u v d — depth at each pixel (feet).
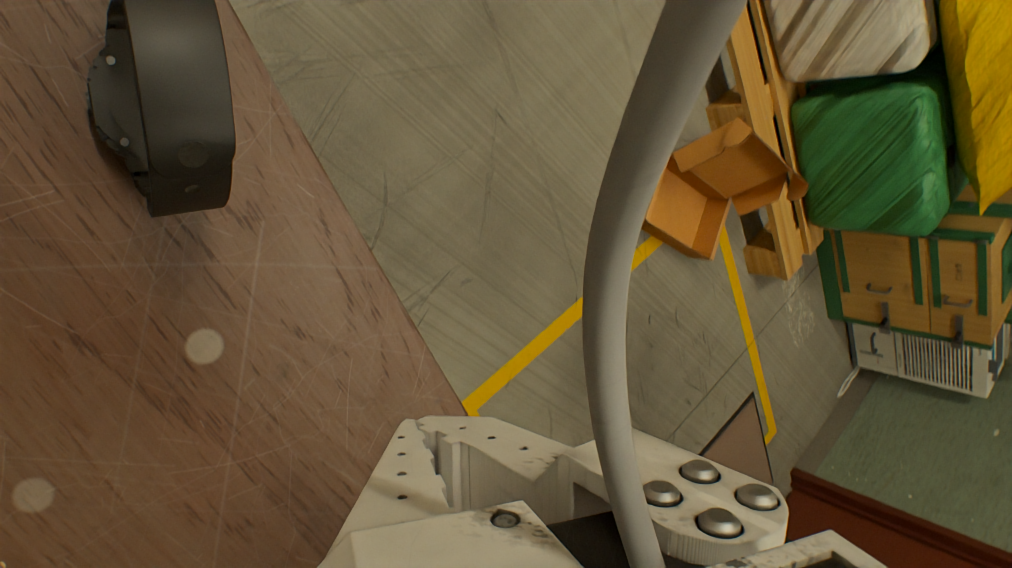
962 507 5.757
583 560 0.267
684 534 0.246
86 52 0.563
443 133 3.588
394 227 3.493
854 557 0.170
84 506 0.621
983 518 5.564
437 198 3.633
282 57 2.969
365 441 0.822
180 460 0.678
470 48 3.604
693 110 4.931
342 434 0.800
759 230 5.795
